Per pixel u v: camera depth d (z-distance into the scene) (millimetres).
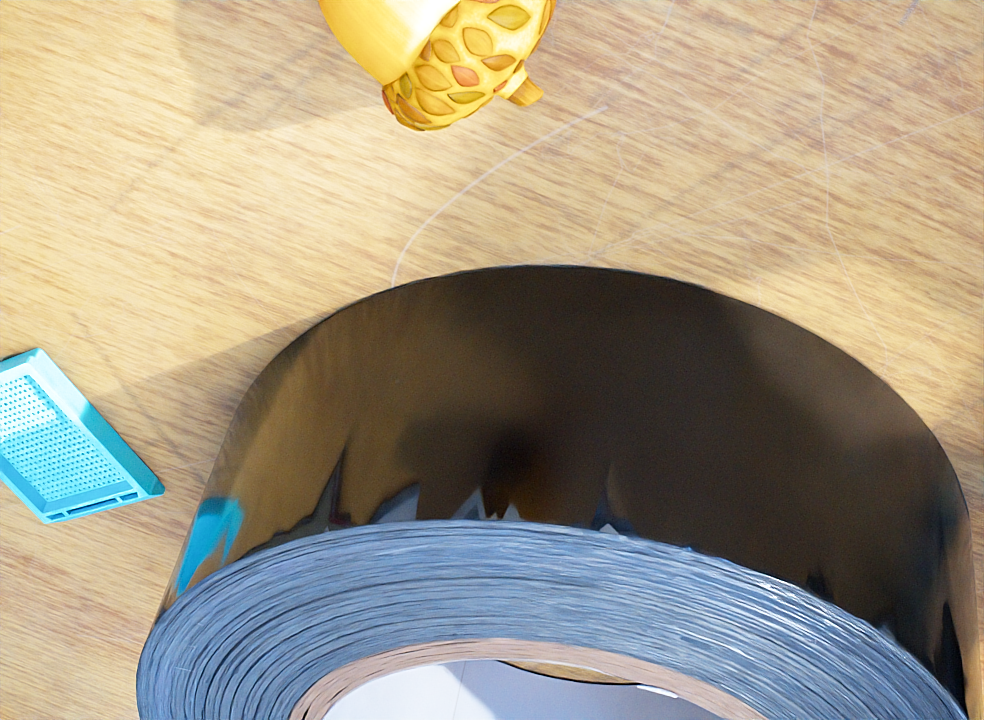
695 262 202
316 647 198
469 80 158
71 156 208
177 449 251
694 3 173
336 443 192
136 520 268
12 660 316
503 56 158
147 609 289
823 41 174
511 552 176
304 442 197
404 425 189
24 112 203
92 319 231
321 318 222
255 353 230
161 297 225
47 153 208
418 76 159
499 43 157
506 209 201
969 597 207
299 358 218
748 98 182
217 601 195
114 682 313
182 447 250
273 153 201
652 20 176
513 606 183
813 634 177
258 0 184
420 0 156
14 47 195
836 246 195
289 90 193
